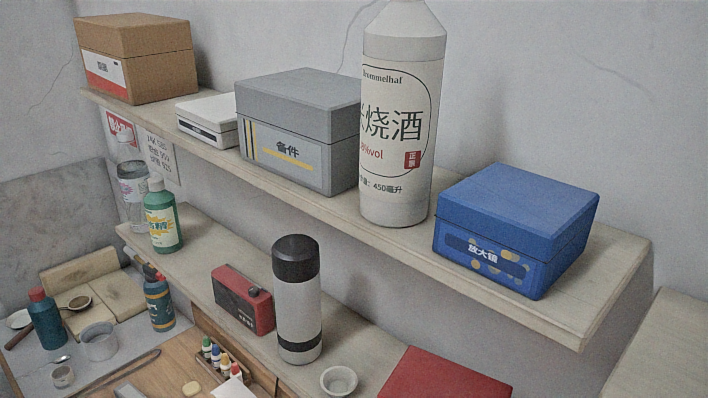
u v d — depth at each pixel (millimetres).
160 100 828
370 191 444
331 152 482
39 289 1239
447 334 689
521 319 359
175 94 844
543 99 476
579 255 410
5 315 1417
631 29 401
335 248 811
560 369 571
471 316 644
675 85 393
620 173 448
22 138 1294
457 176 562
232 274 790
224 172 997
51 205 1405
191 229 1053
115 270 1577
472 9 496
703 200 406
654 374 350
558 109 469
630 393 334
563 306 354
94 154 1454
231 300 777
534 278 351
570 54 443
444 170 577
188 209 1135
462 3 501
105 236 1564
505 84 499
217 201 1066
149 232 1038
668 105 401
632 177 441
